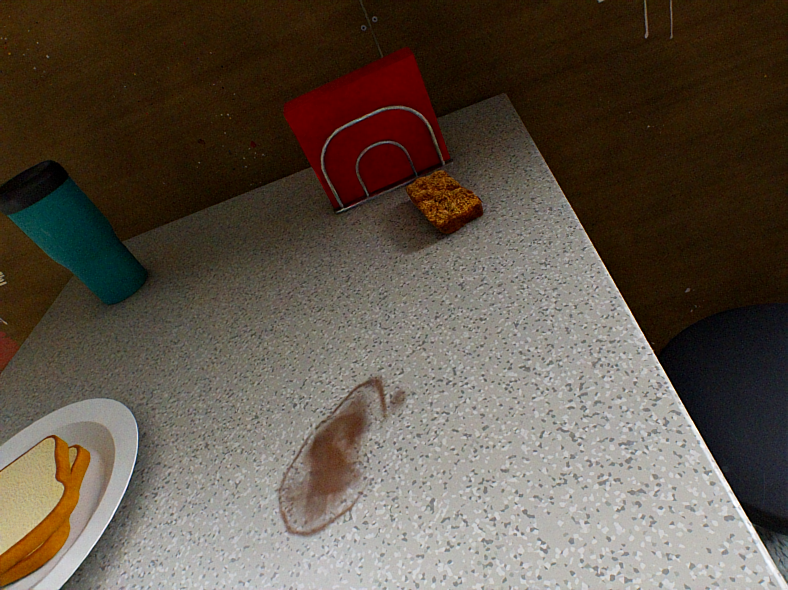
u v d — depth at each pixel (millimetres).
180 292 611
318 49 664
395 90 531
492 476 295
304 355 439
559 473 282
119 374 530
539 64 677
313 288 508
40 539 369
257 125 730
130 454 405
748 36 655
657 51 666
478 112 659
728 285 929
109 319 632
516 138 572
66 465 418
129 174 779
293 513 328
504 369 348
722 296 946
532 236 438
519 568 254
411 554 280
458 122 660
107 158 762
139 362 532
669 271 907
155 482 396
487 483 293
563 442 294
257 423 400
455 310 408
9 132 735
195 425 427
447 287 432
